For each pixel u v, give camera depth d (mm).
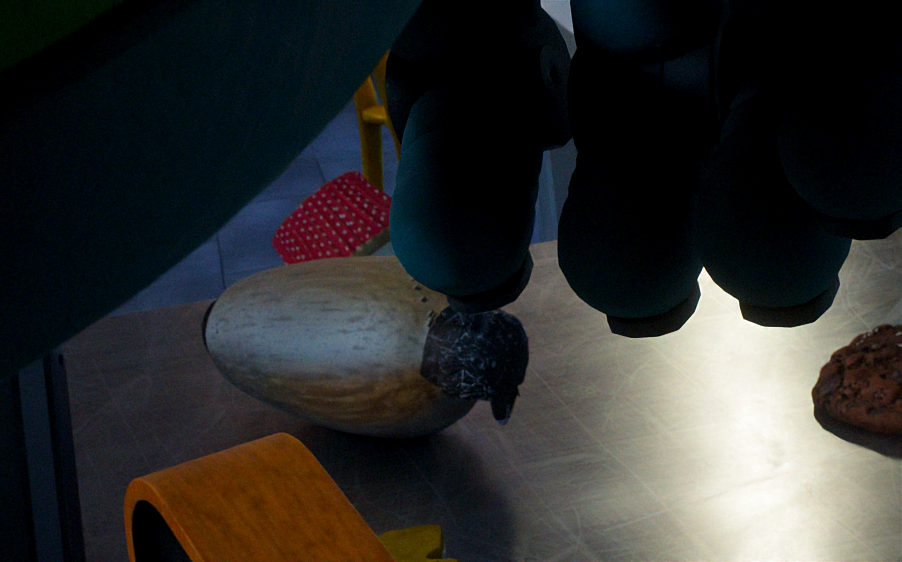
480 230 177
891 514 672
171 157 66
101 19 61
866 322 852
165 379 902
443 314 753
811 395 769
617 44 181
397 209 181
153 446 824
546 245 1021
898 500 682
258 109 68
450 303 185
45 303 67
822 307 165
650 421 779
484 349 738
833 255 160
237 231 4801
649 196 172
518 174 182
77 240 65
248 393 822
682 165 175
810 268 159
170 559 454
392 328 750
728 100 171
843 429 746
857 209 146
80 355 951
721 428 762
